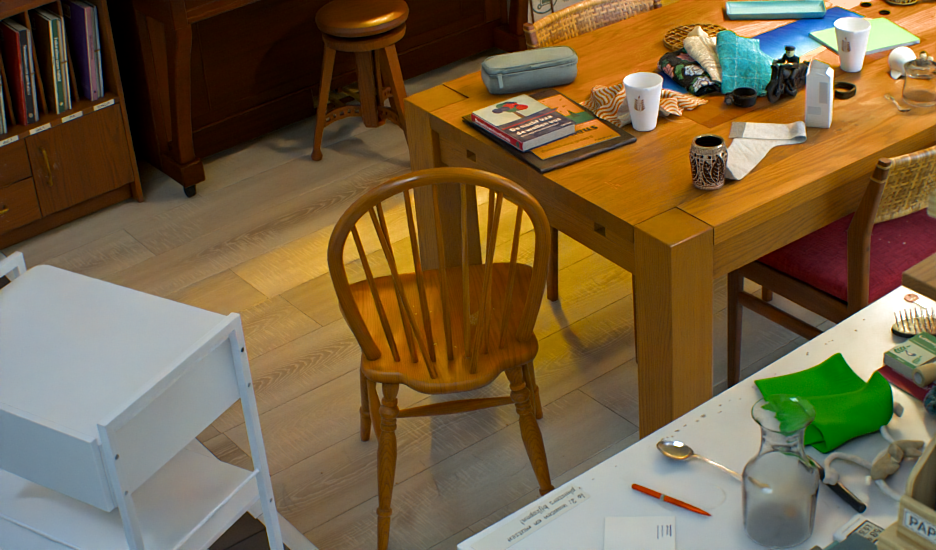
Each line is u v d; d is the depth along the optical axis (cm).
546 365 407.2
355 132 539.4
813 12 396.3
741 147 336.9
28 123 474.6
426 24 556.4
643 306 318.4
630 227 312.4
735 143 338.8
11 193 475.6
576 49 391.4
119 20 494.3
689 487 229.7
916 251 352.3
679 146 340.1
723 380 394.6
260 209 495.7
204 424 283.2
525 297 349.8
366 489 368.1
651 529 221.9
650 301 315.6
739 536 219.1
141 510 300.6
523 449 376.9
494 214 308.2
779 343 406.8
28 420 263.6
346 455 380.3
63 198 488.1
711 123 348.5
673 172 329.7
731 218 310.7
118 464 260.5
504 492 363.1
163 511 299.9
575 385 398.3
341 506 363.3
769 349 404.8
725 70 360.7
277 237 478.8
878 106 350.2
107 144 491.3
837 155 330.8
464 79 380.6
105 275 467.1
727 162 331.2
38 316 296.5
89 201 499.8
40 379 277.2
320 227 482.0
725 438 239.2
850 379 246.6
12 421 266.7
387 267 457.5
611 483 232.2
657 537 220.3
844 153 331.3
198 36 499.4
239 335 284.2
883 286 344.0
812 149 334.1
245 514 363.2
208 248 476.4
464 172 301.1
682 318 313.3
